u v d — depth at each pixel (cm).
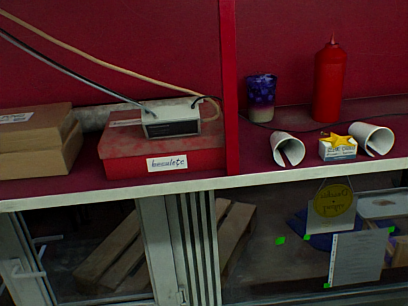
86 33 100.4
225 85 71.1
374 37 108.3
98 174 86.7
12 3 95.3
